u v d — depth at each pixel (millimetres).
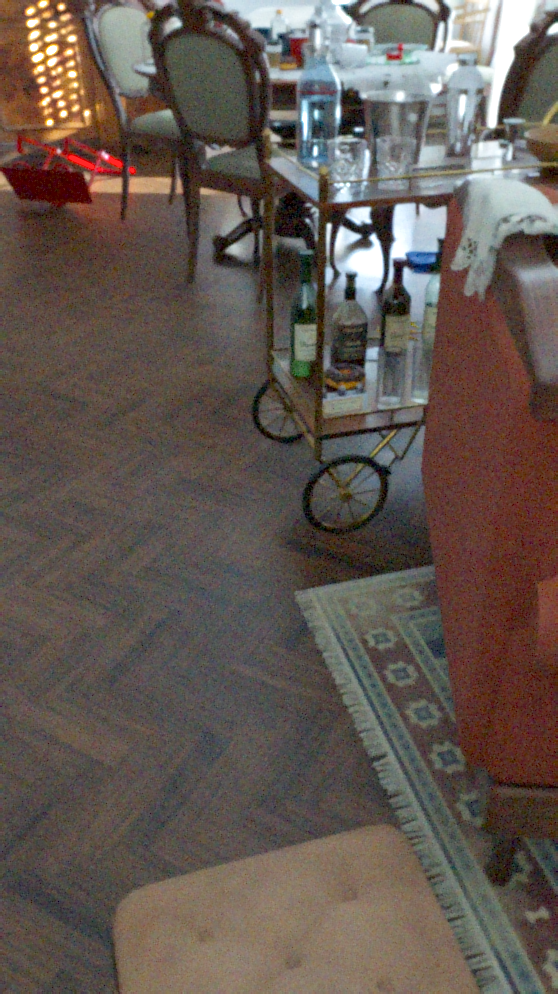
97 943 1205
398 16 4076
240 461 2330
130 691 1608
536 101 2801
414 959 944
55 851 1327
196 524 2075
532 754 1042
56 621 1778
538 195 1042
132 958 959
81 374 2818
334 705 1574
